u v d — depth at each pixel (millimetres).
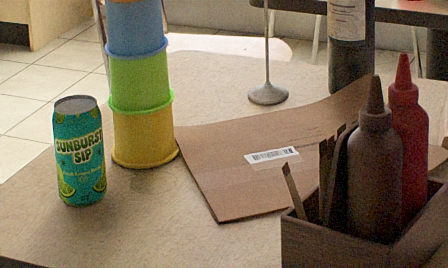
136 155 1443
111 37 1406
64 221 1322
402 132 1146
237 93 1672
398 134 1120
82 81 4033
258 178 1392
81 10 4670
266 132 1521
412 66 3995
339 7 1575
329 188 1138
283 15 4353
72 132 1315
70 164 1330
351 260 1121
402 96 1146
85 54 4305
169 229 1291
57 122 1320
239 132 1526
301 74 1732
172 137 1468
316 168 1409
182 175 1422
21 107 3832
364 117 1097
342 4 1570
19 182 1428
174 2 4573
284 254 1175
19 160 3424
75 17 4631
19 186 1417
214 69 1773
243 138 1507
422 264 1173
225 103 1638
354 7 1567
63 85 4006
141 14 1382
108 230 1296
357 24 1576
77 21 4650
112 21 1394
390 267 1096
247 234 1270
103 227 1304
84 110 1327
